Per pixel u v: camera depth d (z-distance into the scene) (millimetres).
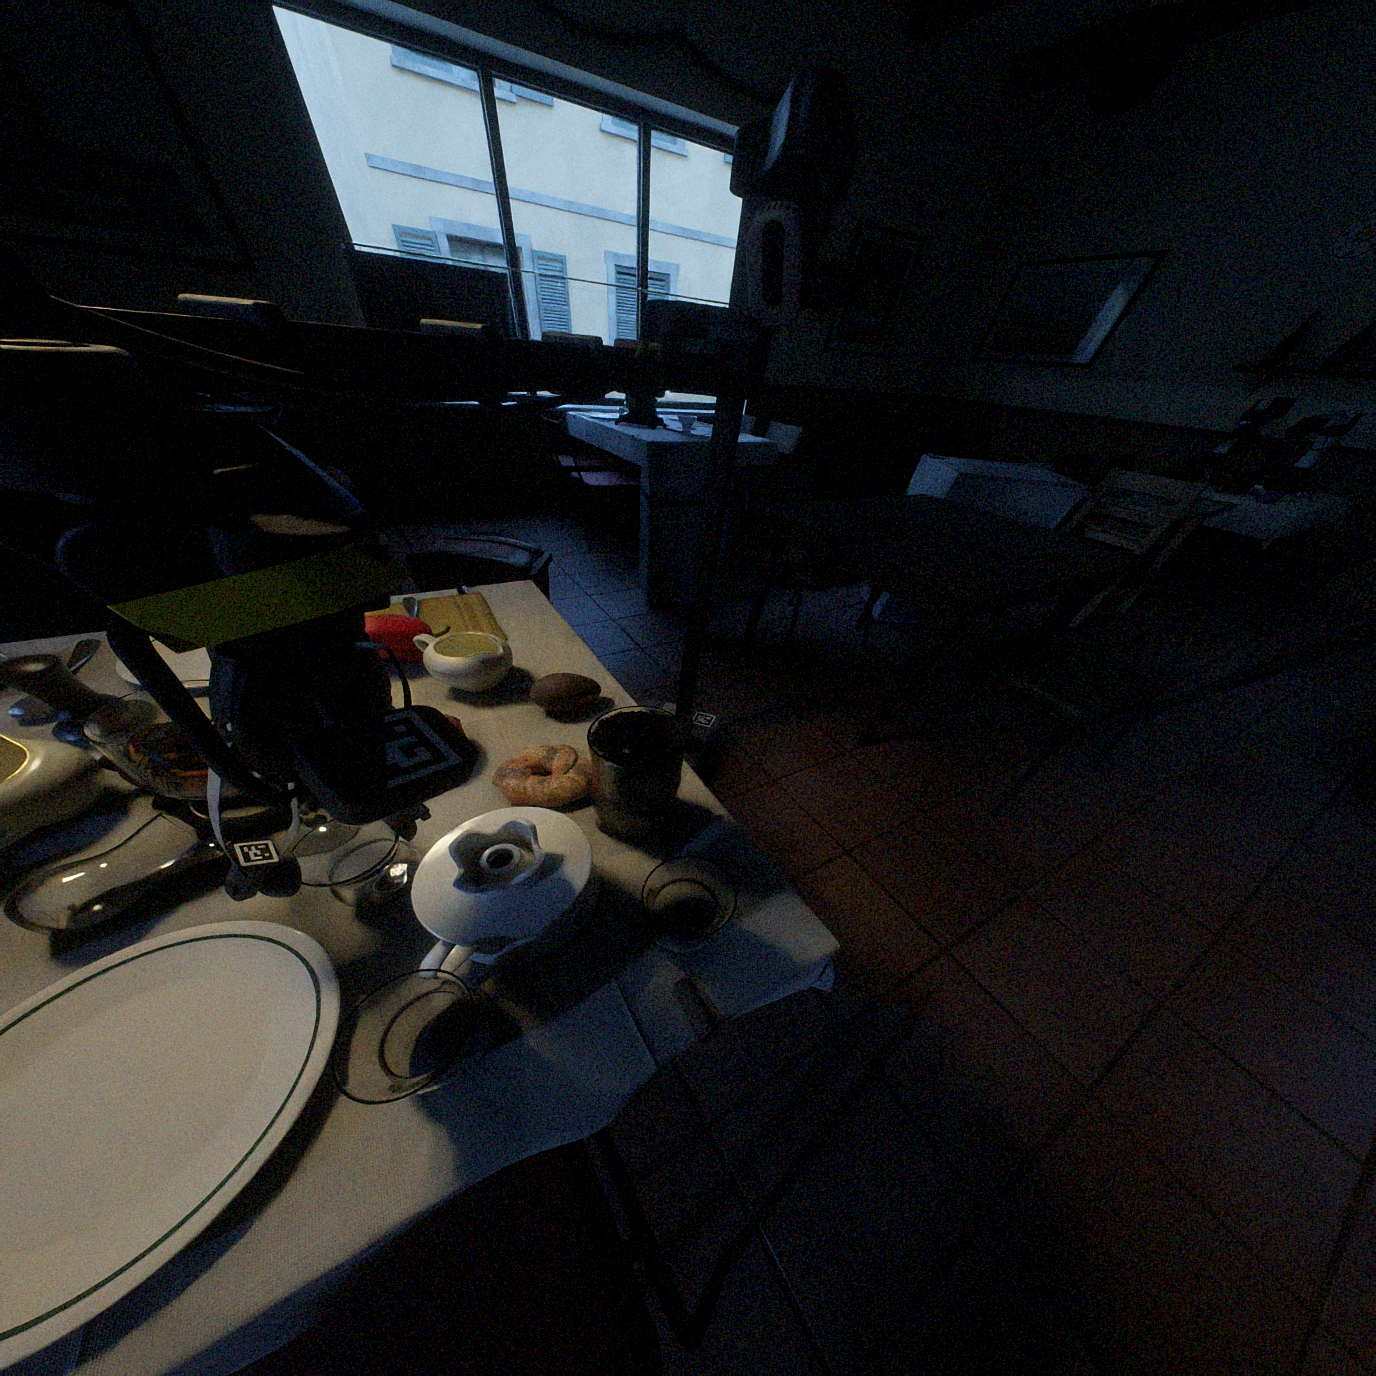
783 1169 692
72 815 375
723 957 332
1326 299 2453
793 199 426
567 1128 277
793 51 2283
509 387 326
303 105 1876
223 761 183
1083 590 1357
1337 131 2267
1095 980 952
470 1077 267
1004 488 1699
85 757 370
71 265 1825
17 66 1509
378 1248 249
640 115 2310
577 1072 273
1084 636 2306
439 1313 343
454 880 268
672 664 1798
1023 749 1543
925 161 2893
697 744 1221
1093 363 3291
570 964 320
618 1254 381
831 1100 762
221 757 181
